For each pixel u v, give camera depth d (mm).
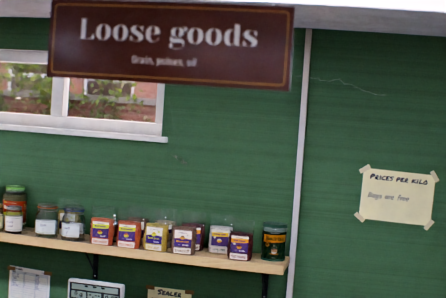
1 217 3247
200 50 1818
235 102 3213
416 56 3049
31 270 3443
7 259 3468
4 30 3422
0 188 3459
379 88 3086
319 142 3147
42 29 3382
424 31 2902
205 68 1817
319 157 3149
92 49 1875
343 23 2867
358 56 3098
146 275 3328
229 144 3226
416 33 2996
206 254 3114
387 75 3077
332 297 3162
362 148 3111
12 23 3413
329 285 3162
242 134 3212
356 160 3118
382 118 3089
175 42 1830
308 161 3159
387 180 3094
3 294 3481
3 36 3425
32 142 3415
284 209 3189
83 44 1879
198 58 1820
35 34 3390
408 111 3065
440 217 3056
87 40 1876
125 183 3330
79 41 1881
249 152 3209
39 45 3388
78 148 3369
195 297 3286
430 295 3076
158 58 1840
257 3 2487
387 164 3092
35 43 3392
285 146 3177
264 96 3186
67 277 3408
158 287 3317
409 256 3088
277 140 3183
